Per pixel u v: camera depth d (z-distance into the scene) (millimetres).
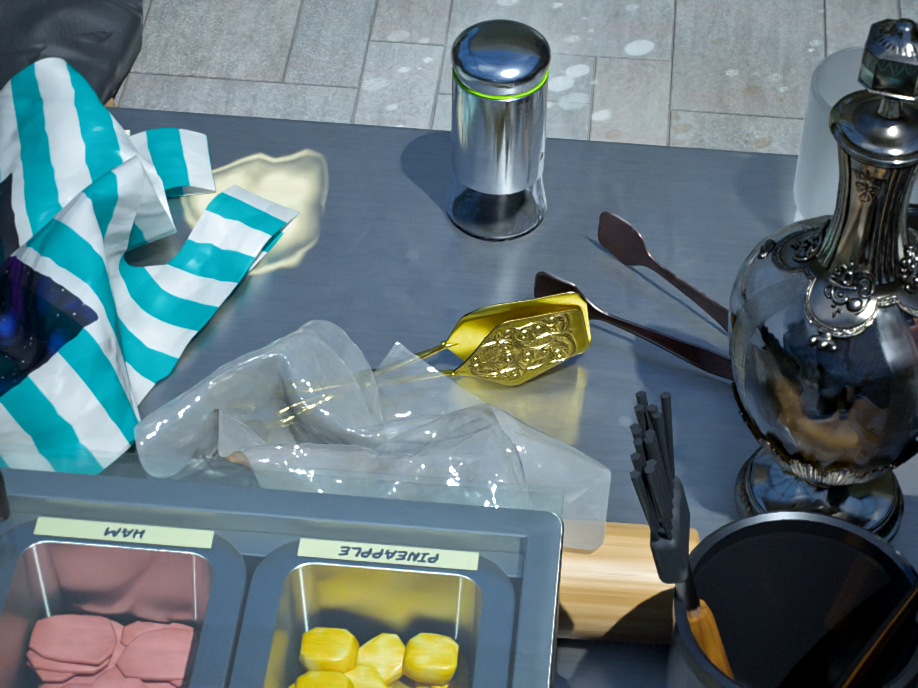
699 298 1242
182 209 1309
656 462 859
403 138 1355
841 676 967
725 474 1172
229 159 1340
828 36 2906
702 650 919
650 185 1327
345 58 2866
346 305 1255
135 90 2819
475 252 1286
